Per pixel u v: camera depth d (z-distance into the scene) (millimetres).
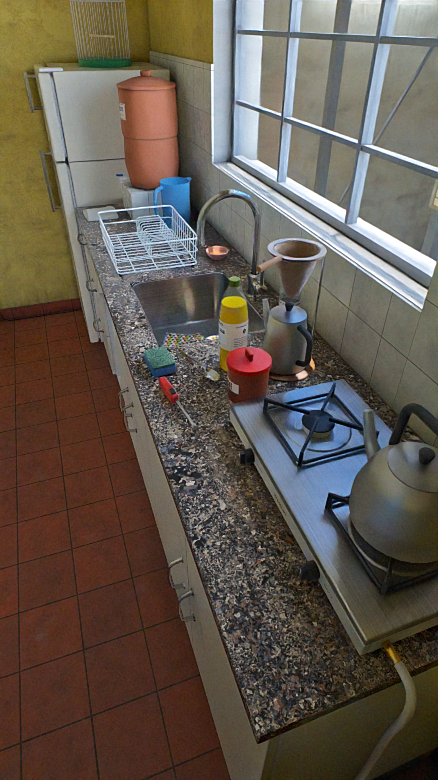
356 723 769
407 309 1035
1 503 2011
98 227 2162
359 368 1263
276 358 1231
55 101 2155
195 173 2272
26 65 2477
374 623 685
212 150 1996
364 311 1188
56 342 3018
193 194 2373
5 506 1999
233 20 1748
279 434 982
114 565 1786
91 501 2023
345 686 675
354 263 1197
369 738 880
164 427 1102
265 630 736
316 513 837
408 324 1042
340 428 1009
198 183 2260
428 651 714
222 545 855
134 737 1358
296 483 891
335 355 1346
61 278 3207
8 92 2519
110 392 2617
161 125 2013
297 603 771
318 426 982
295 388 1223
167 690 1454
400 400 1124
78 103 2179
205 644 1118
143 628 1602
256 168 1841
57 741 1349
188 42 2021
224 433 1088
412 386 1072
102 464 2192
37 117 2627
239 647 716
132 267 1815
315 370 1287
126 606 1662
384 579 739
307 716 646
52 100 2139
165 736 1361
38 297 3231
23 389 2632
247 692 668
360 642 683
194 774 1293
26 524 1928
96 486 2088
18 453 2243
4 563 1789
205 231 2132
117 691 1451
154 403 1171
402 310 1051
